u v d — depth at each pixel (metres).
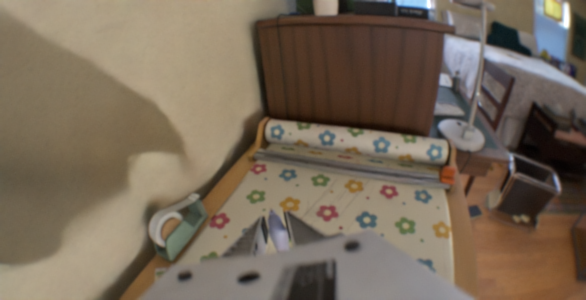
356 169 0.477
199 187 0.513
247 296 0.058
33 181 0.180
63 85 0.213
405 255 0.058
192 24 0.416
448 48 2.404
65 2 0.179
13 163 0.152
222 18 0.497
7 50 0.122
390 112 0.561
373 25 0.467
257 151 0.580
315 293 0.053
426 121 0.528
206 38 0.463
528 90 1.165
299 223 0.161
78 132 0.245
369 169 0.476
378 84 0.537
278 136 0.585
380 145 0.487
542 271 0.518
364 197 0.427
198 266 0.085
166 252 0.342
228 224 0.408
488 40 2.100
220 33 0.502
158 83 0.371
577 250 0.382
